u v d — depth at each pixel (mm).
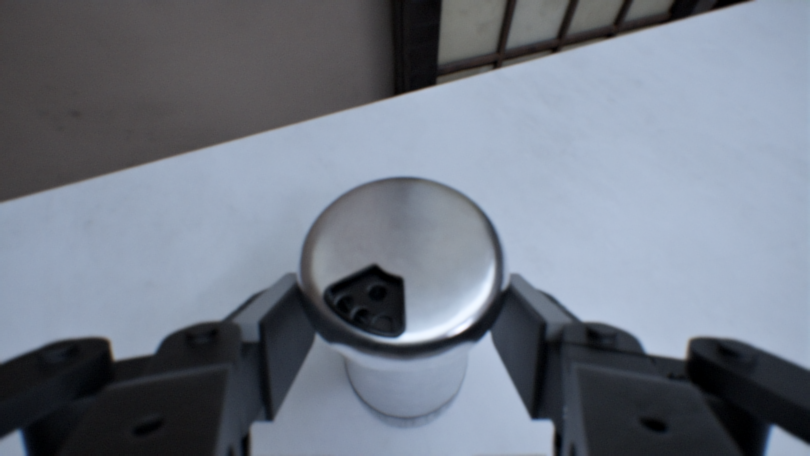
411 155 274
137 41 363
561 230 238
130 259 226
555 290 215
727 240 234
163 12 352
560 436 64
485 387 186
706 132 287
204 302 211
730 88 317
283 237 235
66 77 366
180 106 431
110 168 461
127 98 402
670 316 206
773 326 203
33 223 241
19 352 196
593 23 476
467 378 189
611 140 282
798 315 207
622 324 204
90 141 425
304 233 237
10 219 243
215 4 362
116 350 196
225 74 420
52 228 239
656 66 334
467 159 272
